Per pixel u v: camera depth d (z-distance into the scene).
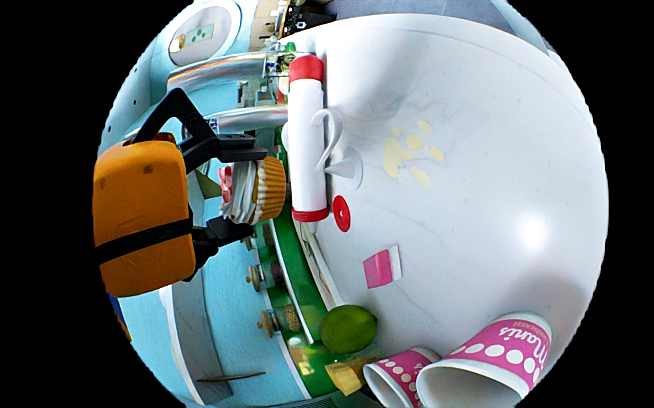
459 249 0.103
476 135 0.079
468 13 0.432
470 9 0.397
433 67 0.088
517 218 0.066
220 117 0.275
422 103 0.106
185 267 0.089
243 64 0.195
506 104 0.057
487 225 0.083
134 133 1.008
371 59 0.136
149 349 0.165
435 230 0.120
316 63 0.206
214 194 0.722
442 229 0.114
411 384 0.093
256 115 0.310
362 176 0.192
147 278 0.058
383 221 0.174
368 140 0.171
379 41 0.119
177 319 0.231
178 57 1.348
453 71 0.077
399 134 0.134
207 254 0.121
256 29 1.857
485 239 0.085
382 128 0.150
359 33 0.137
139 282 0.051
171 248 0.074
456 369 0.071
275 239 0.504
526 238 0.061
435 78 0.090
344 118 0.204
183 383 0.168
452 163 0.099
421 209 0.129
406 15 0.083
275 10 1.679
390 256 0.156
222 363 0.316
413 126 0.119
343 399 0.252
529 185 0.058
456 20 0.055
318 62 0.208
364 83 0.156
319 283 0.422
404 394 0.085
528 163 0.056
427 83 0.097
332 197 0.276
